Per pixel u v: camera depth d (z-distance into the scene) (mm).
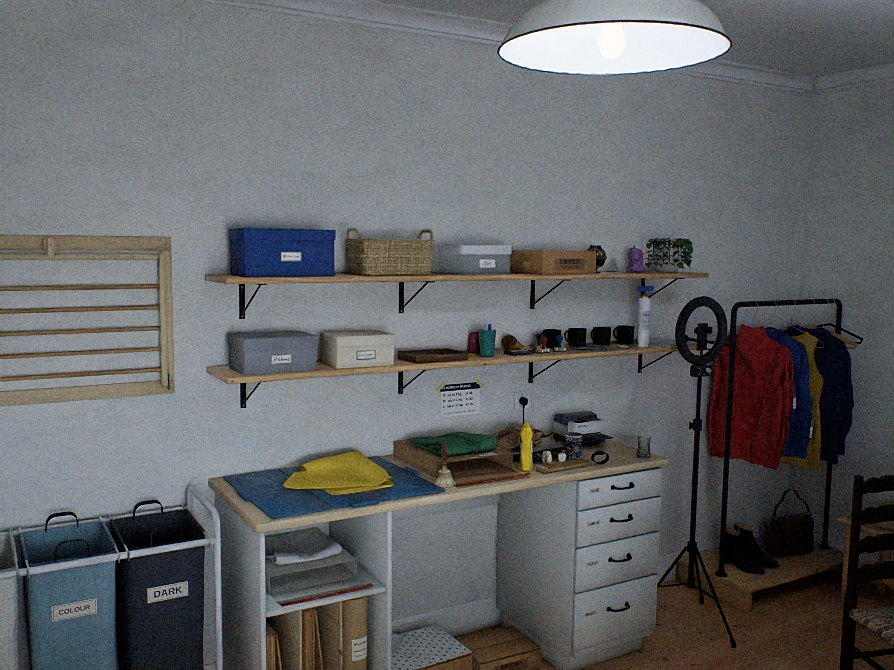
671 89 4159
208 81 3040
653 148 4138
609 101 3972
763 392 4110
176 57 2977
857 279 4496
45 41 2766
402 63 3417
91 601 2630
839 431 4239
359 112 3344
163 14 2941
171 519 3048
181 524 3059
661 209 4205
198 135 3041
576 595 3390
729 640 3801
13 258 2732
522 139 3746
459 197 3613
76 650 2629
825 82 4577
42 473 2891
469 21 3492
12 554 2593
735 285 4527
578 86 3872
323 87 3259
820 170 4660
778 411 4027
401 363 3277
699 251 4366
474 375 3742
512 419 3871
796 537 4489
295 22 3179
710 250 4406
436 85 3504
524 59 1605
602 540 3431
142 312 3004
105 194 2904
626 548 3503
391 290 3494
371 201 3408
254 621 2799
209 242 3099
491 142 3667
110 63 2871
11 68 2725
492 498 3806
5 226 2761
